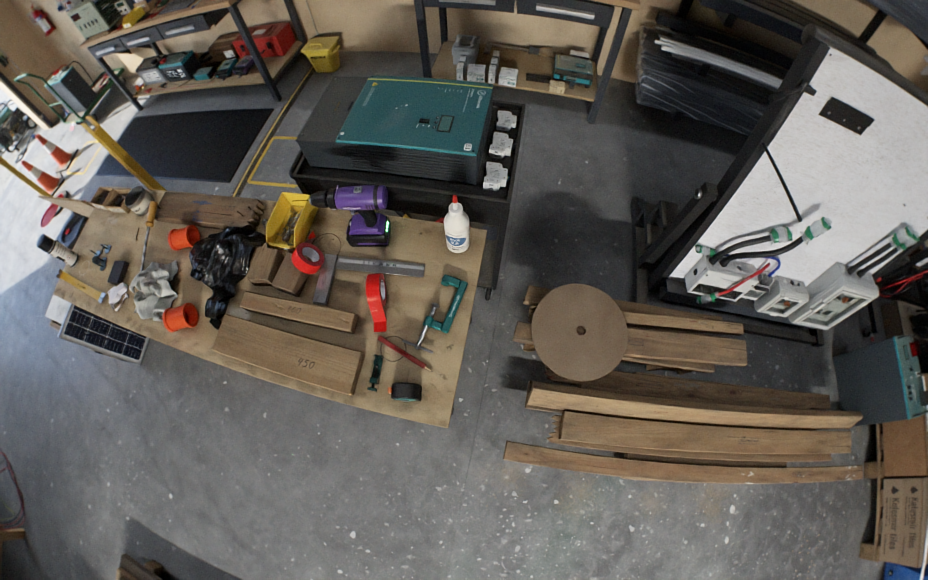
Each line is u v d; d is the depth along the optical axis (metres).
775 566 1.159
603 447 1.308
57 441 1.455
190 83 2.394
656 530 1.318
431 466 1.484
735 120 1.761
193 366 1.666
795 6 1.311
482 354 1.671
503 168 1.072
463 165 1.007
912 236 0.841
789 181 0.983
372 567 1.306
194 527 1.339
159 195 1.176
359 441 1.529
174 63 2.238
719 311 1.705
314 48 2.305
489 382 1.621
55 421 1.505
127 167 1.408
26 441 1.430
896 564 0.911
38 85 2.446
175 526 1.332
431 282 0.996
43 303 1.842
